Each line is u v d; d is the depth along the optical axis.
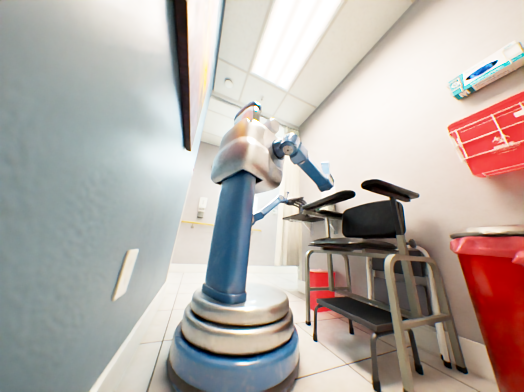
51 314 0.221
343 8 1.425
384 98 1.458
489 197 0.821
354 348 0.884
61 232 0.209
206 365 0.527
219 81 2.147
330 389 0.608
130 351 0.642
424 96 1.171
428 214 1.026
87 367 0.351
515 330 0.518
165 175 0.675
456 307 0.851
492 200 0.810
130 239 0.443
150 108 0.398
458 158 0.950
